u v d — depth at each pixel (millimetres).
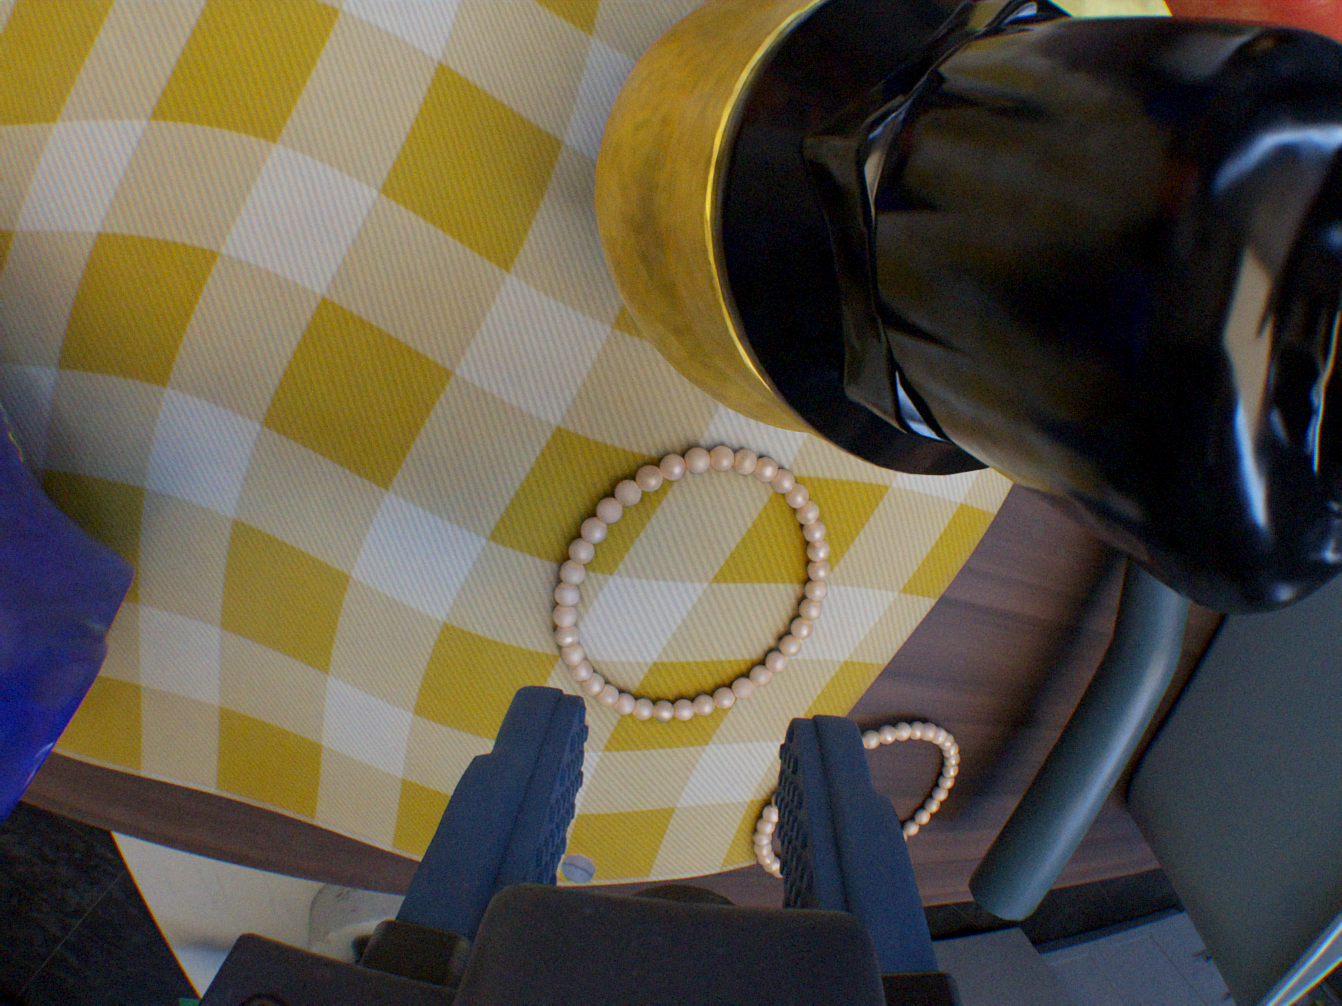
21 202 105
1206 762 246
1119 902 2660
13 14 86
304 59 115
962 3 59
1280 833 201
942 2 59
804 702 208
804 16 61
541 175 138
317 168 125
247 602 155
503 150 134
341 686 170
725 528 179
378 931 67
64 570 91
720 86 69
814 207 63
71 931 1346
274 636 160
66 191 108
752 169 64
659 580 181
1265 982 179
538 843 88
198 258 124
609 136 90
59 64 96
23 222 107
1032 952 2191
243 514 147
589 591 177
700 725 203
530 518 166
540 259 145
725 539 181
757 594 190
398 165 130
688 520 176
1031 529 209
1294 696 215
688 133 75
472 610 171
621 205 88
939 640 216
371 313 140
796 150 62
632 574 178
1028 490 56
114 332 124
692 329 90
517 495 163
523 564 170
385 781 184
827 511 186
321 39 115
